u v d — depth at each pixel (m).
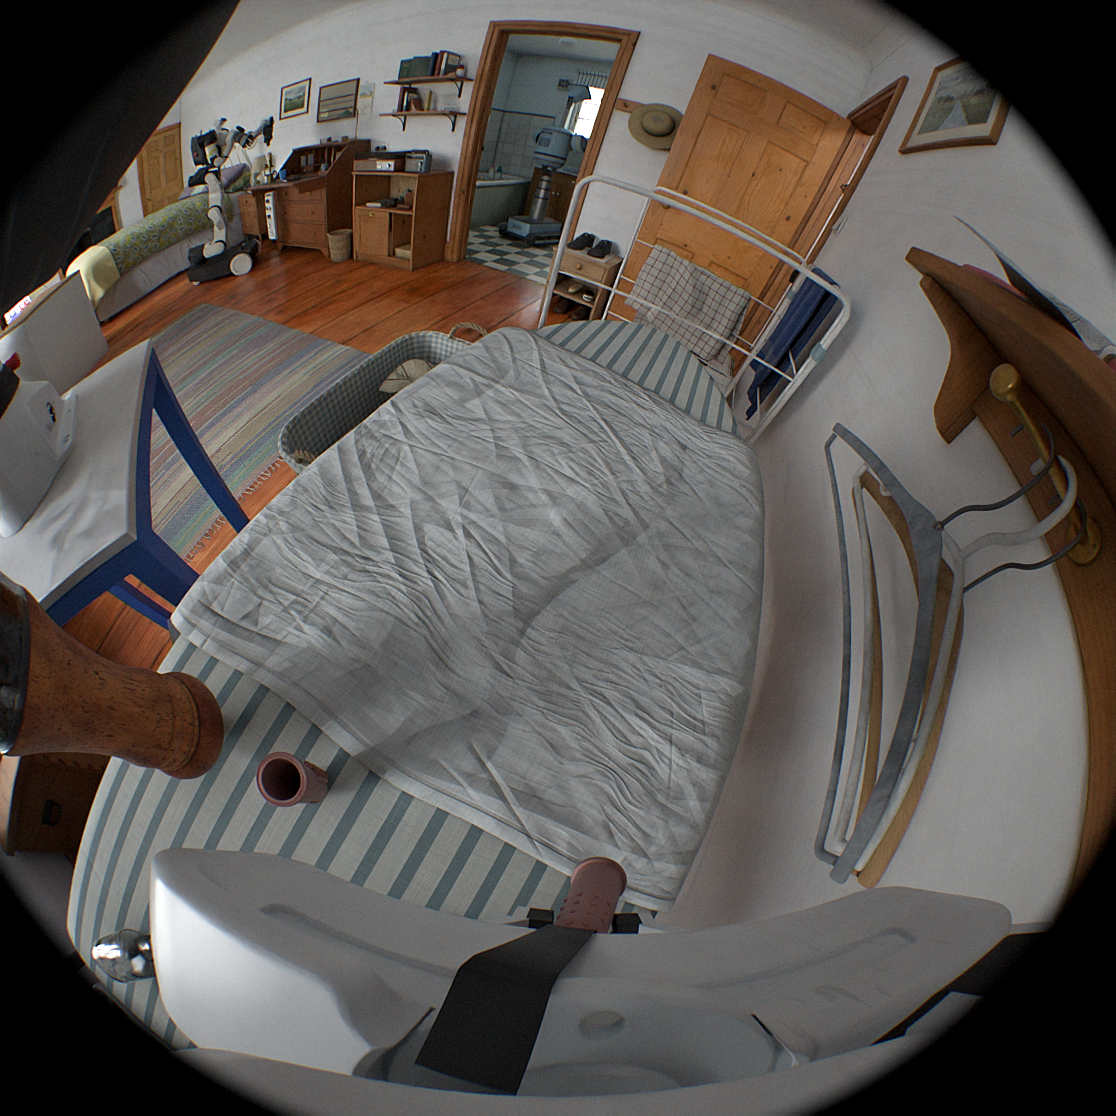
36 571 0.123
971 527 0.215
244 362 1.472
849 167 0.887
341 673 0.199
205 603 0.186
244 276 2.014
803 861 0.219
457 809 0.174
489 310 2.106
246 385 1.393
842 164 0.893
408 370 0.702
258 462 1.202
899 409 0.381
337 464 0.270
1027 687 0.102
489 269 2.510
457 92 1.306
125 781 0.110
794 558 0.548
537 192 2.733
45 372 0.760
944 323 0.195
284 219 2.042
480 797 0.181
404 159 1.607
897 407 0.387
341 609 0.220
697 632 0.263
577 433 0.351
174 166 1.633
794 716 0.370
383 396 0.770
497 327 2.003
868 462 0.252
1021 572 0.142
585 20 0.696
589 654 0.242
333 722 0.183
